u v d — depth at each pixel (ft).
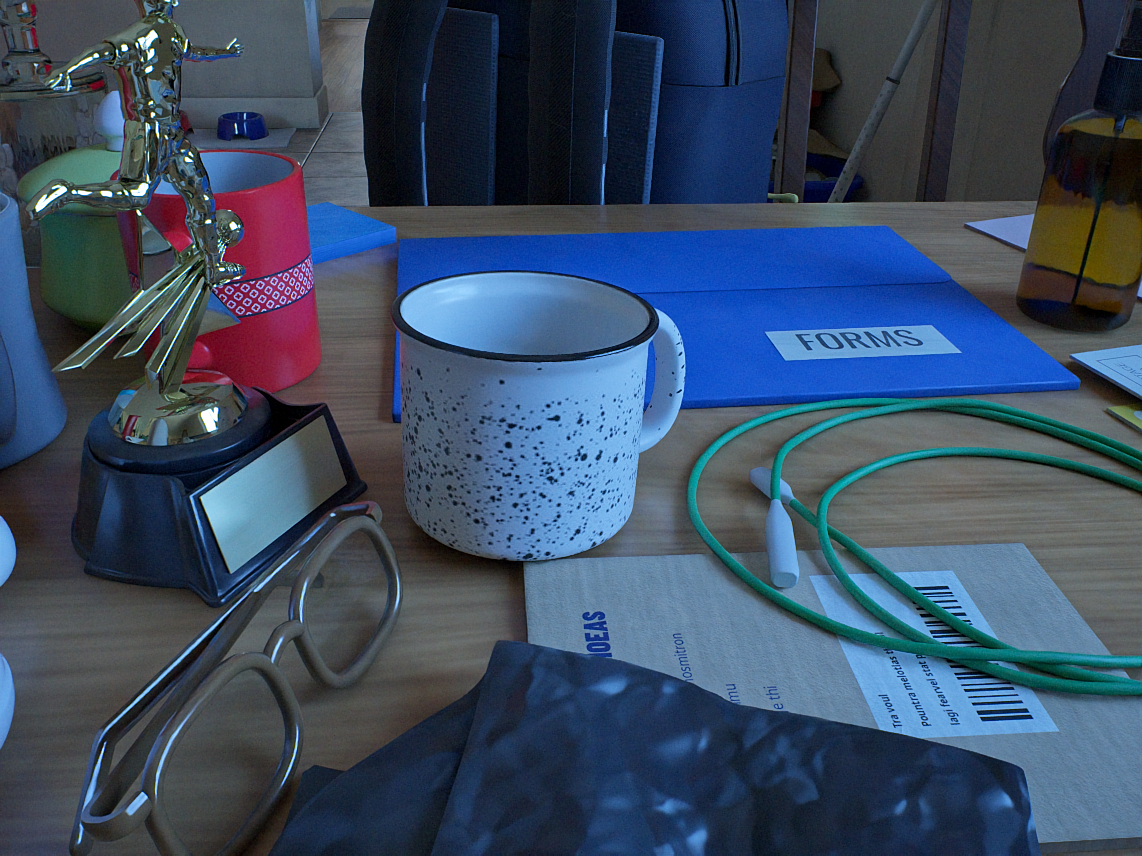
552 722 0.863
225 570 1.126
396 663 1.043
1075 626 1.089
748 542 1.239
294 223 1.497
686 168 2.594
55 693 0.999
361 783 0.810
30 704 0.985
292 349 1.555
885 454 1.429
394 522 1.265
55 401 1.419
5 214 1.285
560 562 1.175
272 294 1.494
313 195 11.103
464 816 0.765
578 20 2.345
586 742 0.844
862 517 1.290
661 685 0.928
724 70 2.522
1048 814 0.872
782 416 1.512
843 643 1.060
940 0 7.752
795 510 1.278
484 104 2.811
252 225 1.434
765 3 2.616
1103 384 1.634
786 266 2.033
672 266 2.023
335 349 1.706
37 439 1.378
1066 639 1.070
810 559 1.187
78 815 0.829
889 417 1.525
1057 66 6.379
